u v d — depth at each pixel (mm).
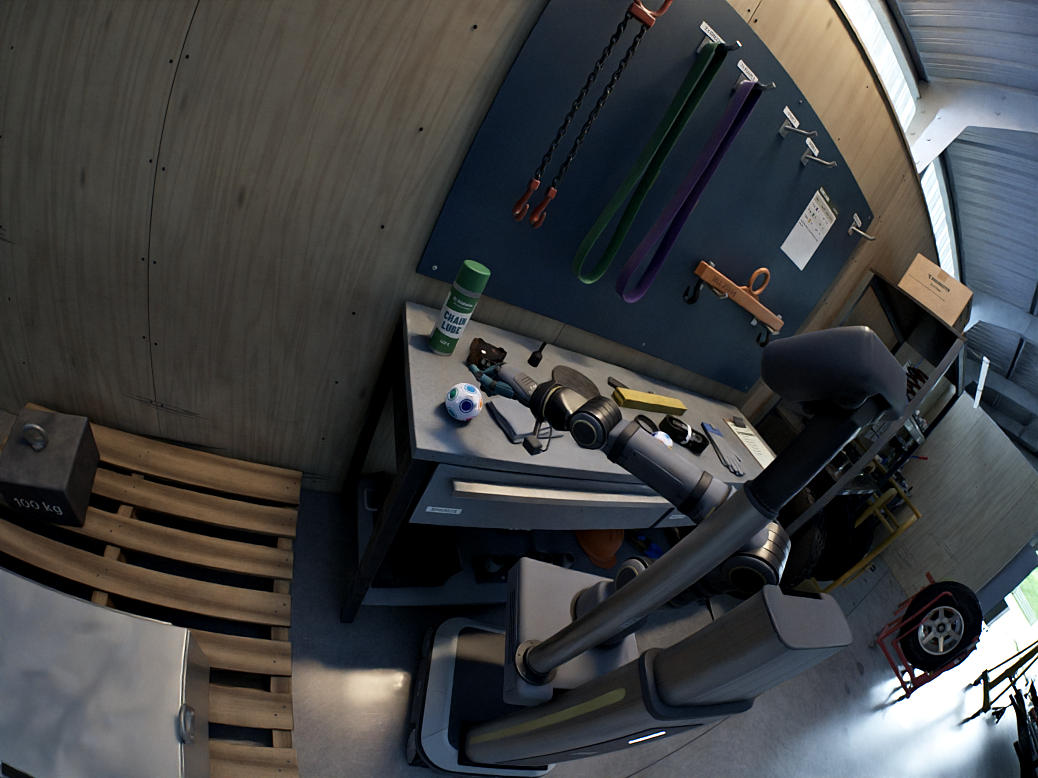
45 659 264
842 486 1391
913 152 1174
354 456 1263
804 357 309
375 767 754
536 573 782
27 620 279
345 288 957
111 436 906
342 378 1125
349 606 992
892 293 1394
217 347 936
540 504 853
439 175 847
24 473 504
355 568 1104
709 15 684
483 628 1063
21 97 301
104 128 488
